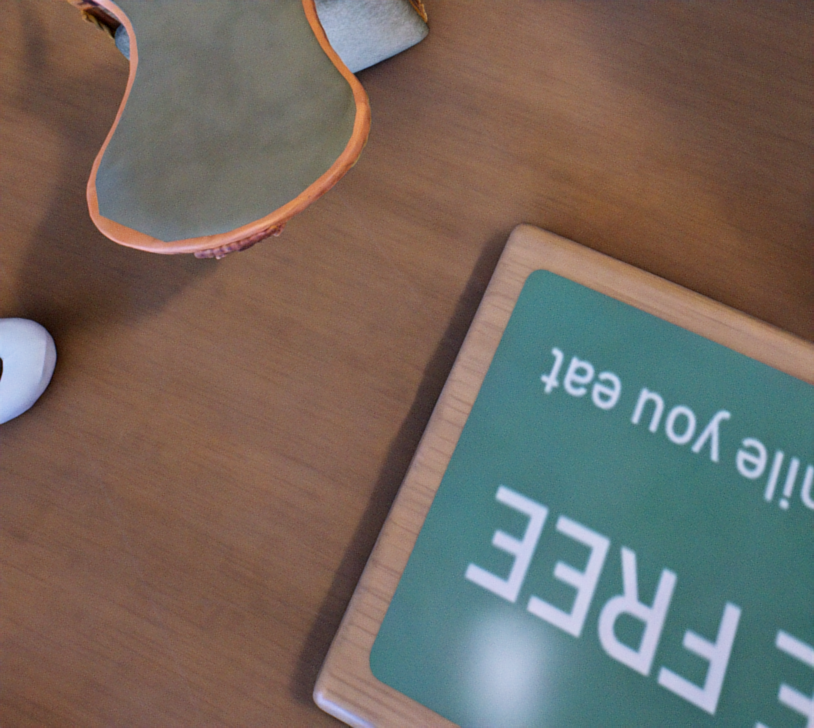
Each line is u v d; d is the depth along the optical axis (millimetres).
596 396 170
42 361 187
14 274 199
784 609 157
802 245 188
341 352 188
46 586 179
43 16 220
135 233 139
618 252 190
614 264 179
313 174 140
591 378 171
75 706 172
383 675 159
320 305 192
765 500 163
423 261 193
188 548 178
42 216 203
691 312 174
